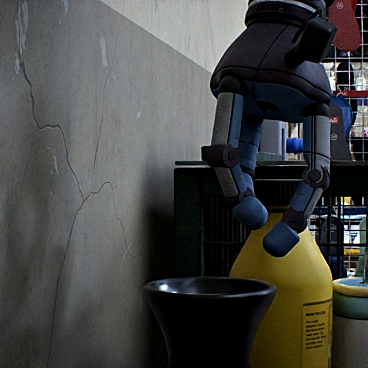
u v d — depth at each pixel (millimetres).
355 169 900
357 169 900
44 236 626
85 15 720
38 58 611
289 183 691
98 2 758
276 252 611
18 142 575
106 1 783
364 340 709
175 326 579
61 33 660
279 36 623
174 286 637
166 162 1046
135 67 892
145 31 935
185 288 642
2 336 547
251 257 694
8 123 558
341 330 724
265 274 679
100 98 767
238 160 615
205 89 1328
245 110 661
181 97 1138
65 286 673
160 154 1013
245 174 658
